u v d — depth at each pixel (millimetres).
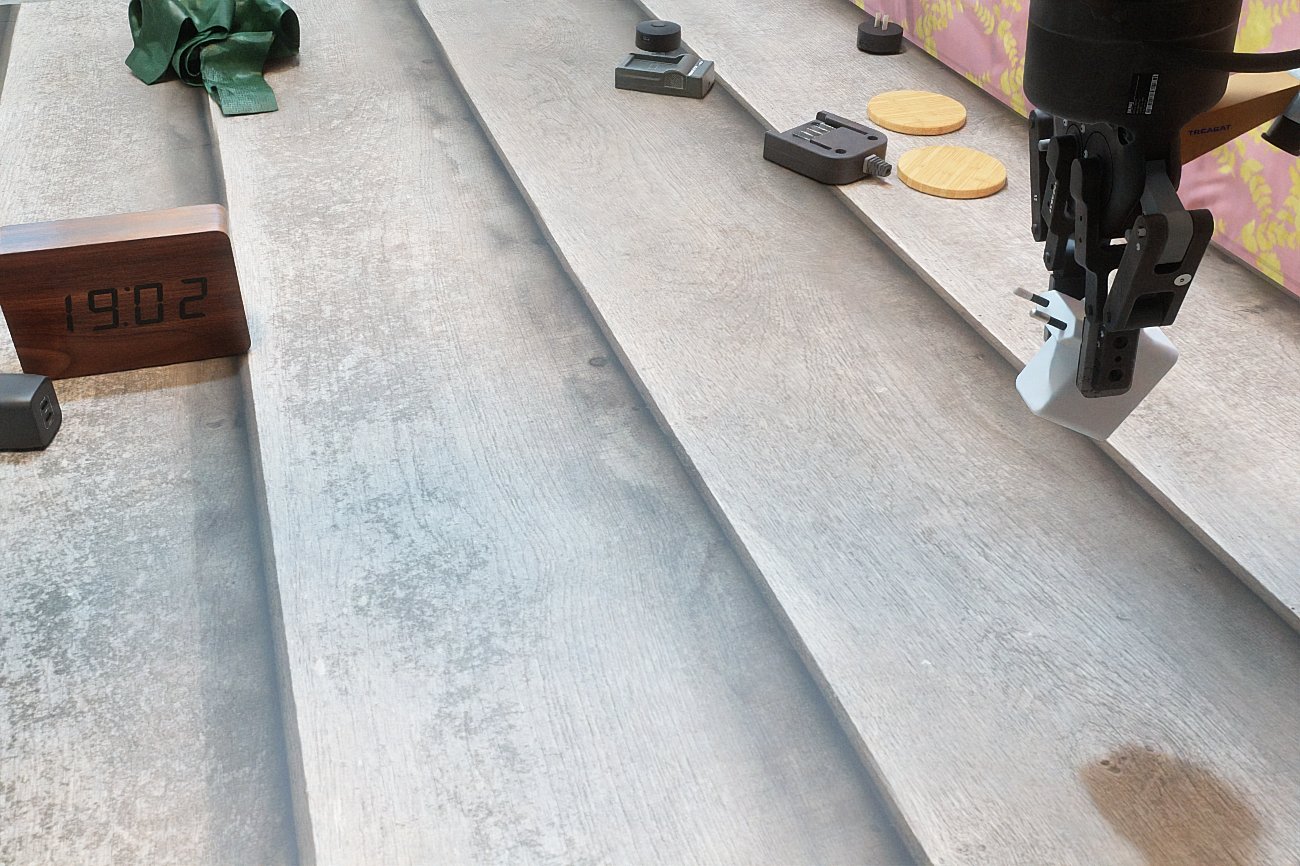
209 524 742
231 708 627
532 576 709
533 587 702
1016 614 691
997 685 648
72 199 1092
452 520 748
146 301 849
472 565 716
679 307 959
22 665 649
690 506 762
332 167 1157
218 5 1324
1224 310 968
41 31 1443
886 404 856
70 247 813
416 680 644
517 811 579
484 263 1011
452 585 702
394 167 1160
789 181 1150
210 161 1163
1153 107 457
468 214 1083
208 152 1179
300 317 937
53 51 1391
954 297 978
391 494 767
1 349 894
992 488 782
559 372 882
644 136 1230
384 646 663
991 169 1153
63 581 700
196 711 625
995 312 960
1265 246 1011
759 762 604
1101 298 507
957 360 903
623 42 1455
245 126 1232
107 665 649
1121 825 579
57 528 737
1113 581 714
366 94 1307
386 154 1184
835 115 1208
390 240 1041
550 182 1139
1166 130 462
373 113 1265
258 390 857
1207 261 1033
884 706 635
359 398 851
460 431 822
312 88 1318
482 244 1038
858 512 760
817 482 784
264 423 826
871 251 1039
